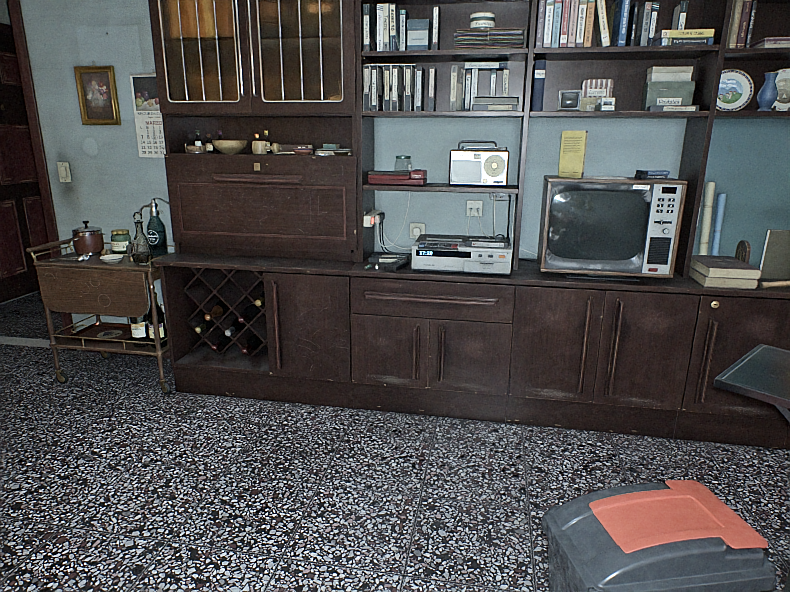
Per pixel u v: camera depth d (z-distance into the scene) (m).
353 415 2.688
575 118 2.591
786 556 1.801
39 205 4.698
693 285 2.310
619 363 2.414
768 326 2.261
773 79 2.223
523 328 2.448
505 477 2.207
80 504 2.024
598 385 2.459
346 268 2.556
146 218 3.133
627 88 2.500
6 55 4.307
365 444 2.435
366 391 2.714
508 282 2.391
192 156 2.666
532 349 2.467
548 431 2.556
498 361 2.512
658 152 2.568
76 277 2.759
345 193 2.579
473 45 2.355
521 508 2.023
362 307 2.558
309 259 2.736
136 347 2.892
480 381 2.554
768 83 2.230
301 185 2.609
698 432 2.472
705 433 2.468
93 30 2.887
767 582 1.139
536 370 2.491
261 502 2.044
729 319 2.281
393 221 2.883
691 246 2.393
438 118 2.701
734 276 2.257
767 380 1.501
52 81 3.006
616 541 1.176
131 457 2.322
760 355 1.675
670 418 2.478
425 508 2.019
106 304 2.771
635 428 2.520
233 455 2.343
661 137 2.549
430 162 2.766
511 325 2.454
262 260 2.706
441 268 2.467
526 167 2.691
